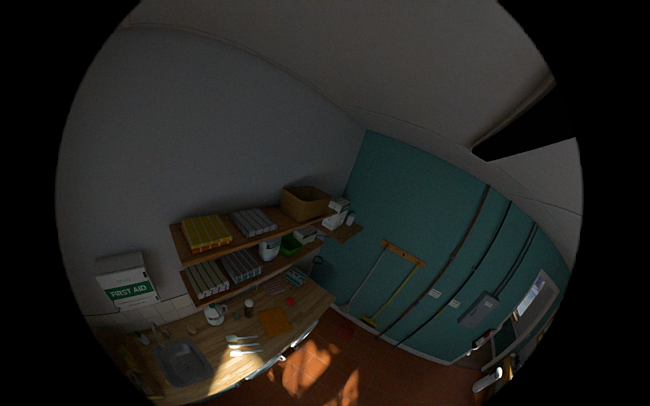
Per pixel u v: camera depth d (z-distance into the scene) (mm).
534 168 239
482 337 846
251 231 747
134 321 332
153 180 444
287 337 997
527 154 237
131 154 318
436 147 1110
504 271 917
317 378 1139
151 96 295
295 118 945
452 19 87
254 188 948
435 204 1480
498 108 222
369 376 1205
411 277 1658
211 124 573
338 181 1827
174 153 489
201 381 349
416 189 1588
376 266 1911
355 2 160
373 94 699
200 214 709
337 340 1766
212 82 474
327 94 976
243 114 675
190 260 474
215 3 140
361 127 1695
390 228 1787
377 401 779
